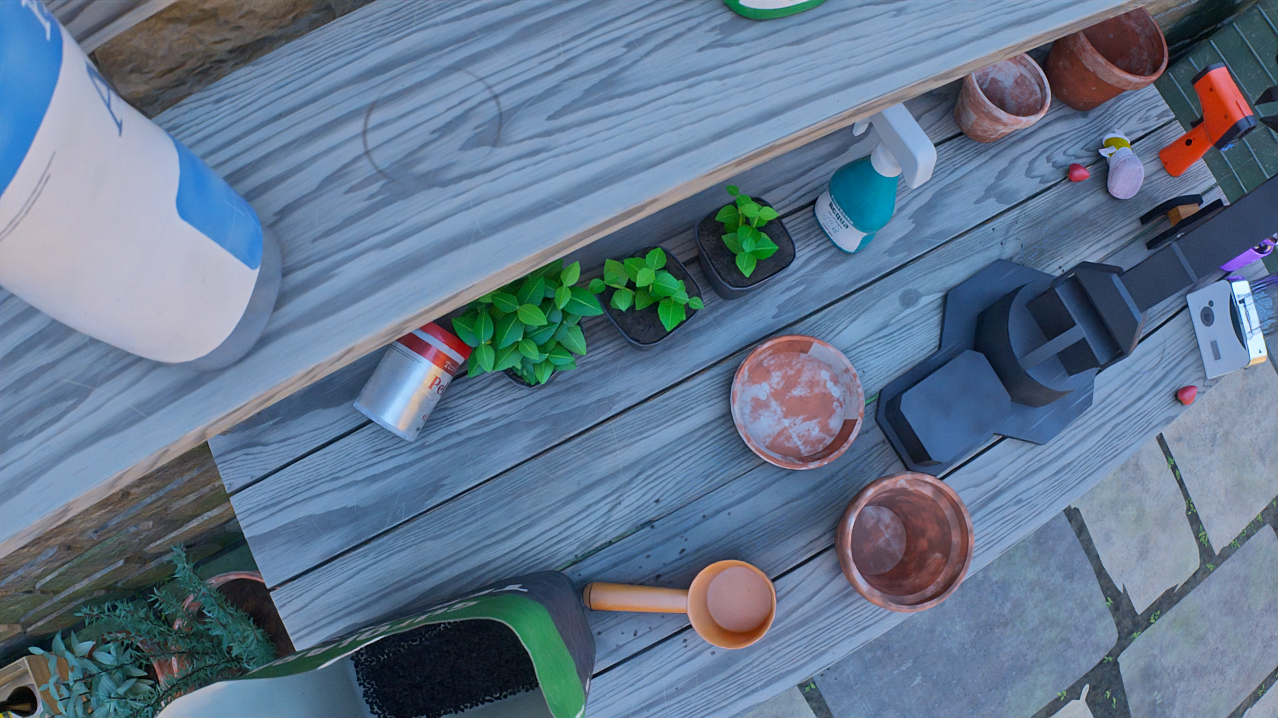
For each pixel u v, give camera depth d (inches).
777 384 29.58
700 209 31.35
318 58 14.42
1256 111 48.39
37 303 8.67
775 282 30.77
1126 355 24.03
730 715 27.04
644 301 26.81
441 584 27.75
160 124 14.02
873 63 14.79
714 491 28.88
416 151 13.99
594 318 30.18
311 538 27.91
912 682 58.89
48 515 12.22
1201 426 64.62
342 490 28.37
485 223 13.71
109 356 12.91
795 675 27.43
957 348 30.04
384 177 13.85
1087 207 32.23
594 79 14.44
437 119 14.15
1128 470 63.44
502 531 28.28
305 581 27.53
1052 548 61.67
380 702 26.25
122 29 10.53
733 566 27.87
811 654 27.62
